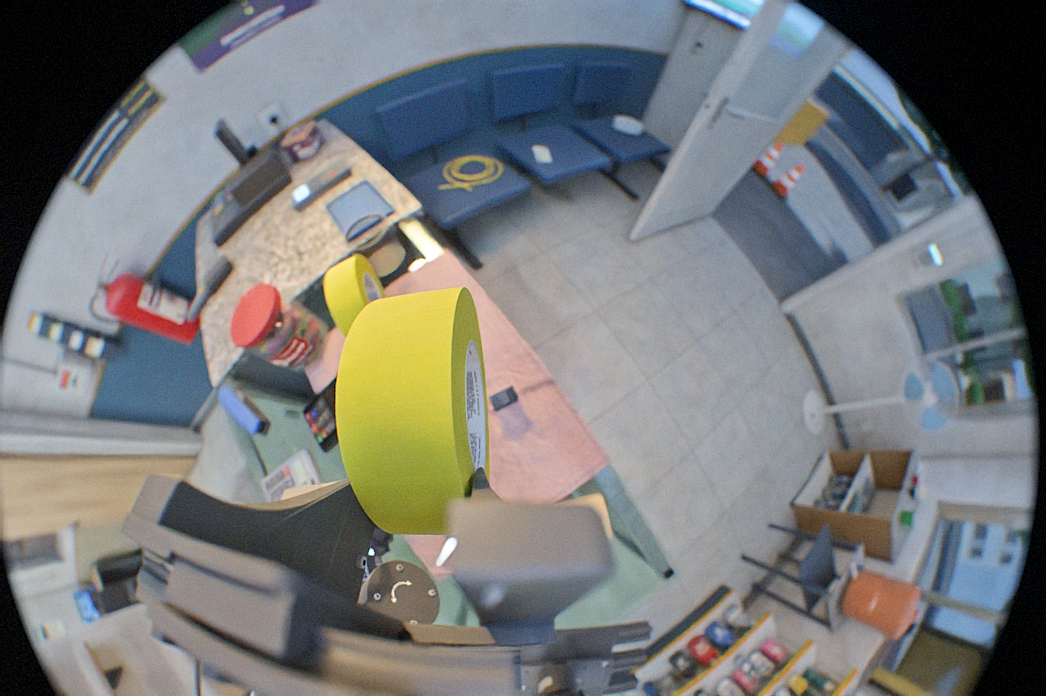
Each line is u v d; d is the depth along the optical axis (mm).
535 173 982
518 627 67
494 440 451
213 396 1264
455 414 107
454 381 107
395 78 466
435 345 103
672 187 956
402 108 586
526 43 457
